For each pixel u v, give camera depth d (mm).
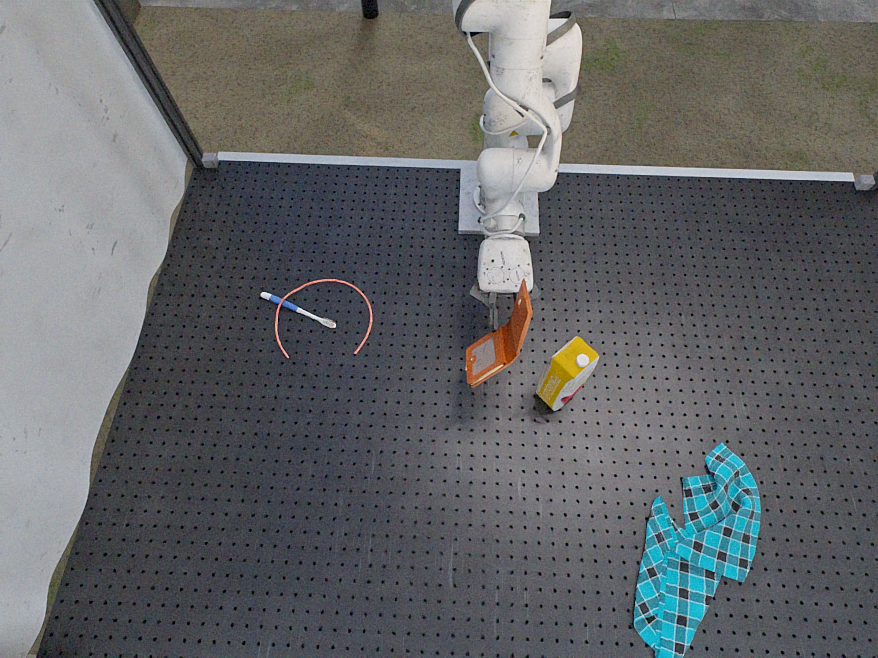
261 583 947
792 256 1247
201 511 999
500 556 967
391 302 1191
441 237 1267
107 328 1050
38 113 867
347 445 1053
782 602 937
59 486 939
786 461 1043
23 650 891
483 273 982
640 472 1032
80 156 963
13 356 850
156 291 1201
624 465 1038
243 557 966
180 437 1059
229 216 1291
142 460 1040
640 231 1276
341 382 1110
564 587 946
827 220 1291
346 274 1222
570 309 1185
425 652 903
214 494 1013
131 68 1122
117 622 921
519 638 912
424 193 1324
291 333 1158
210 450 1048
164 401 1091
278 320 1180
